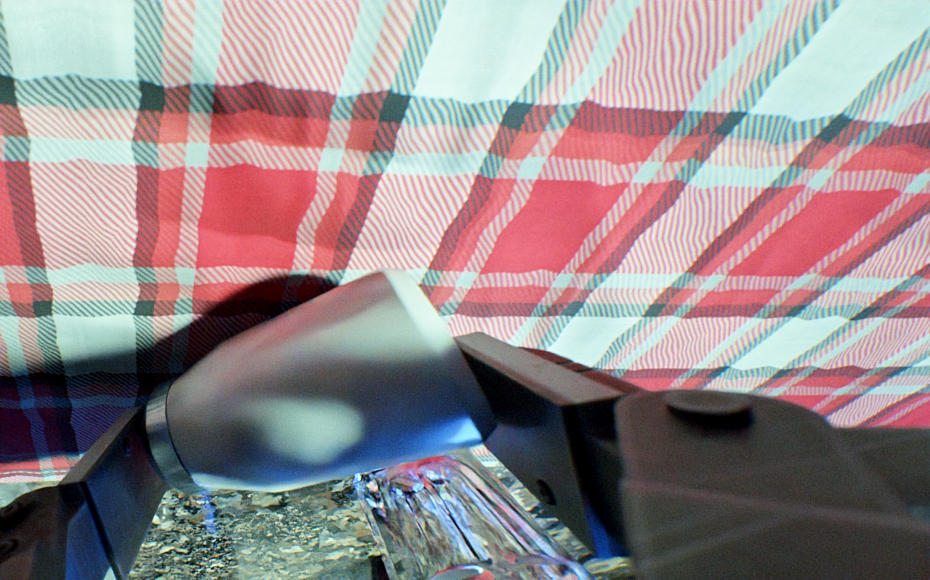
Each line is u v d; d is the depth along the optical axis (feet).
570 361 0.203
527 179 0.251
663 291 0.319
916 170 0.266
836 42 0.214
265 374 0.224
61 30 0.189
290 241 0.268
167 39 0.194
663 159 0.250
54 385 0.339
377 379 0.190
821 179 0.265
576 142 0.239
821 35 0.212
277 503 0.500
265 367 0.225
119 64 0.200
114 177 0.234
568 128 0.234
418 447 0.195
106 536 0.225
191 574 0.625
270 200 0.248
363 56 0.204
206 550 0.573
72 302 0.288
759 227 0.285
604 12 0.200
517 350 0.205
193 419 0.251
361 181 0.245
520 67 0.211
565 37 0.204
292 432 0.212
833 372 0.401
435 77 0.212
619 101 0.226
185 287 0.286
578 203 0.264
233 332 0.314
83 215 0.247
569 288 0.310
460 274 0.294
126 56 0.198
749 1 0.201
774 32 0.210
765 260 0.306
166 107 0.213
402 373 0.184
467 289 0.303
